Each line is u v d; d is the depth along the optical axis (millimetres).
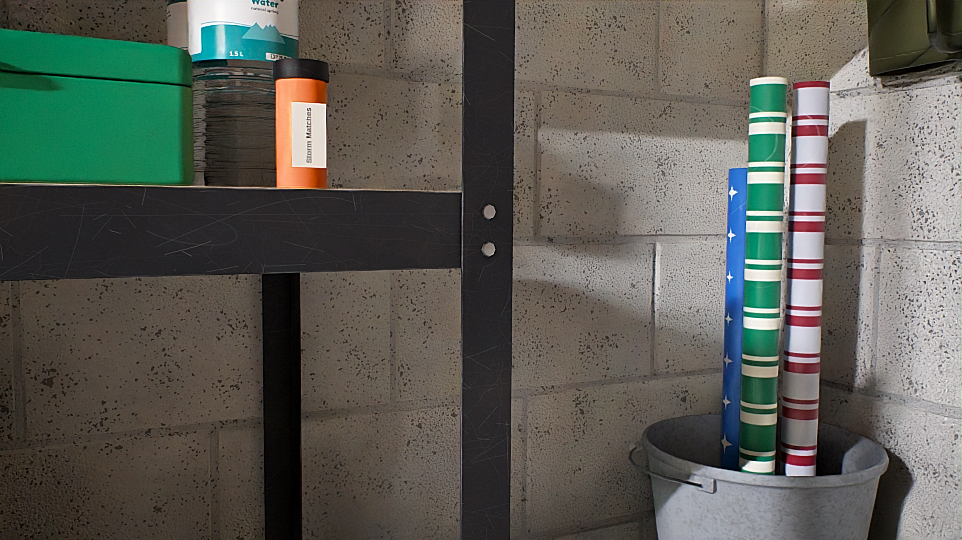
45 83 466
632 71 1164
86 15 851
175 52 499
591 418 1171
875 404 1119
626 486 1208
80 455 876
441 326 1058
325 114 535
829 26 1168
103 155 483
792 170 1028
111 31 863
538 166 1109
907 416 1078
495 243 502
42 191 393
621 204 1171
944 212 1026
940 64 1002
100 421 882
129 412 894
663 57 1188
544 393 1136
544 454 1139
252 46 669
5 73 456
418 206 481
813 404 1033
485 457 509
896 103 1080
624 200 1173
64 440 872
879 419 1114
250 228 438
